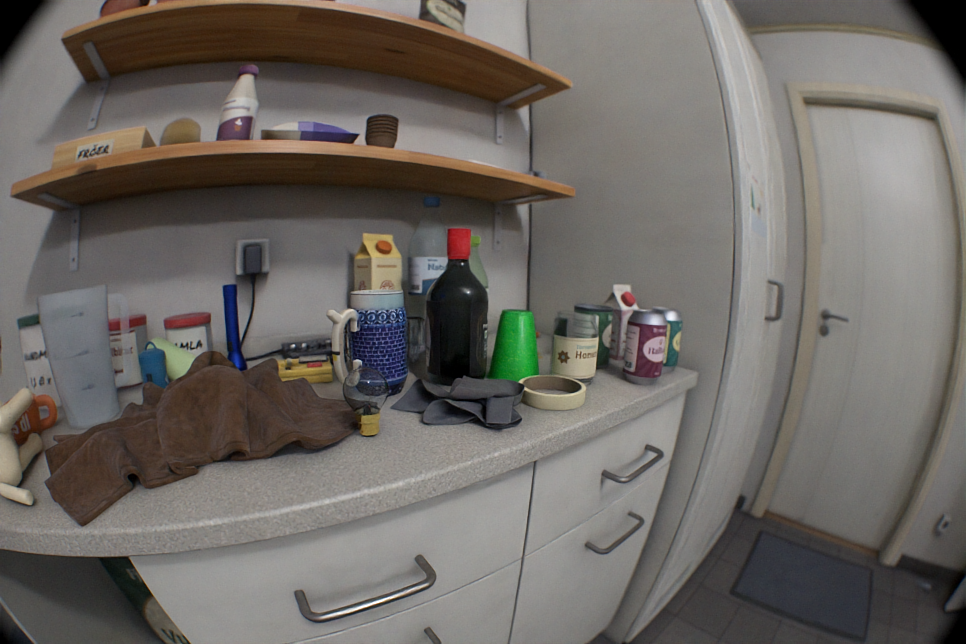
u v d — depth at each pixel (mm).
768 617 679
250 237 590
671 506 676
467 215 861
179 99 411
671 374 587
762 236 620
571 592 545
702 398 616
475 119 812
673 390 539
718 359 582
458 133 796
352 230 710
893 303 717
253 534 205
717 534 1056
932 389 532
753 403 818
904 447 648
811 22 532
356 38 484
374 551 289
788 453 1202
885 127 513
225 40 367
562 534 470
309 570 253
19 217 219
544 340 868
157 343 401
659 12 483
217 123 483
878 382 805
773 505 1242
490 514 366
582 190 802
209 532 184
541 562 452
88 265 381
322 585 262
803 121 847
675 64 513
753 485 1294
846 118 686
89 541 117
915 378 624
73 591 185
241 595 215
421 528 316
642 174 660
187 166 371
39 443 158
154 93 368
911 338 643
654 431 566
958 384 368
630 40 575
